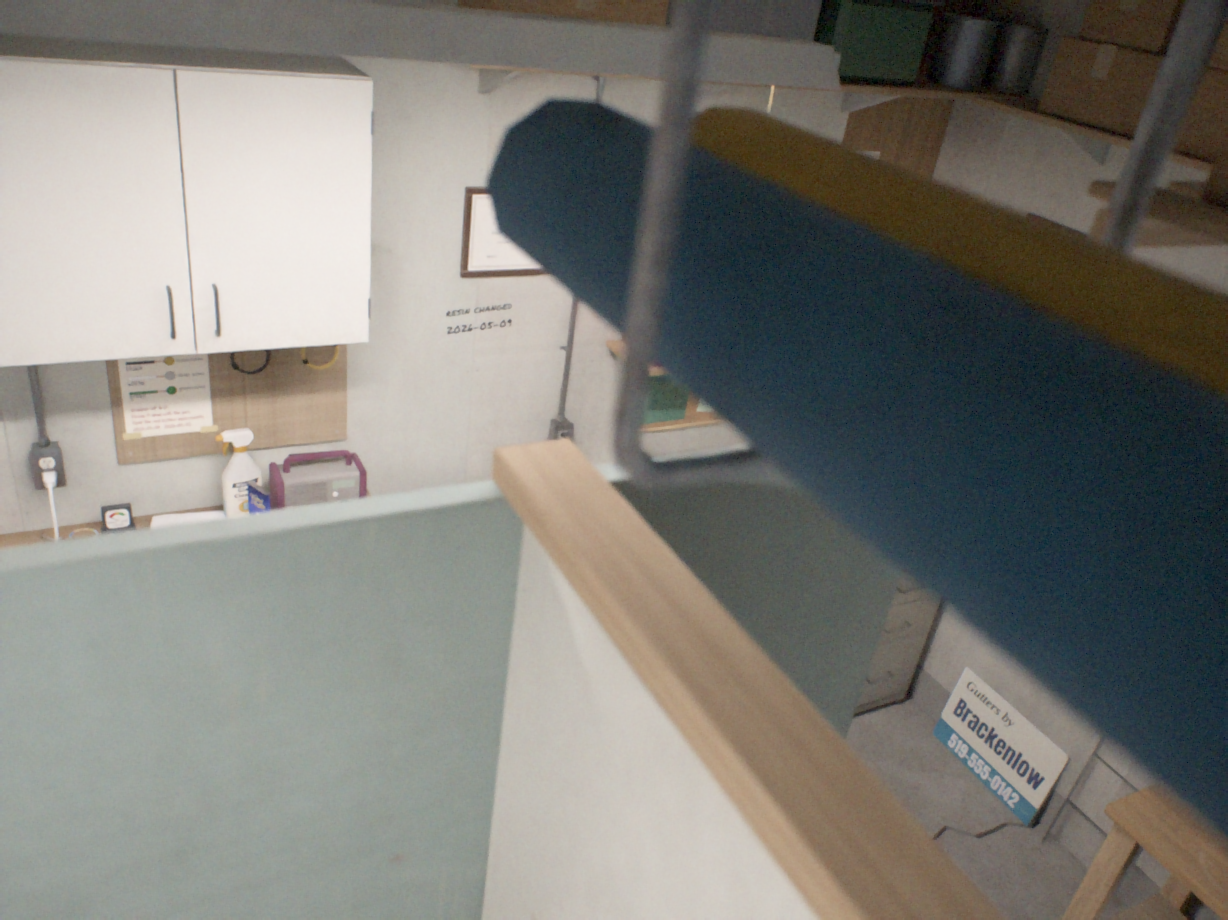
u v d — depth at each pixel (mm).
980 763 3504
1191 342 449
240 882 1119
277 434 2762
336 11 1236
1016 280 519
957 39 2926
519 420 3138
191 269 2155
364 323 2403
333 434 2843
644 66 1436
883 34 2687
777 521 1243
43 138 1909
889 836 646
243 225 2160
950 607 388
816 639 1412
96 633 883
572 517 932
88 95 1908
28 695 882
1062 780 3267
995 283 524
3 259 1979
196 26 1157
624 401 493
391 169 2558
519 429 3155
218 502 2795
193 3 1159
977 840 3262
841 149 689
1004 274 526
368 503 979
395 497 995
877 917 590
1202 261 2656
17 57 1844
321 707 1047
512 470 996
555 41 1374
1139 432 335
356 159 2202
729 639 803
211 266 2171
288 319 2310
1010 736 3406
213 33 1165
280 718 1029
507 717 1169
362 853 1190
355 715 1075
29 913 1003
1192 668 295
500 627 1111
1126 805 2404
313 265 2275
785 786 672
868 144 3241
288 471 2694
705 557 1213
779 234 492
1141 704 311
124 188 2016
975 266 539
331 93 2110
